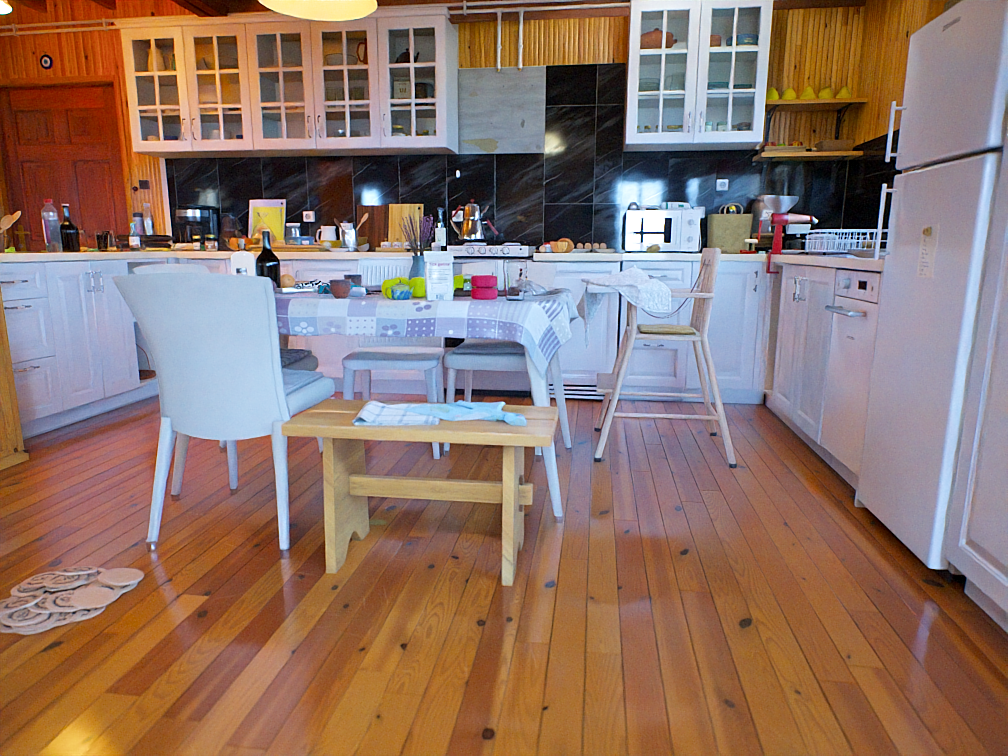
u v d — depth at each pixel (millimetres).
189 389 2046
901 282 2112
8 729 1328
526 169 4500
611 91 4332
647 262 3958
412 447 3195
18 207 5113
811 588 1887
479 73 4421
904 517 2044
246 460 2994
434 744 1292
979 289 1730
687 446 3226
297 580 1923
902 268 2108
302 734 1317
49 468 2878
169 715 1369
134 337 3968
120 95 4768
